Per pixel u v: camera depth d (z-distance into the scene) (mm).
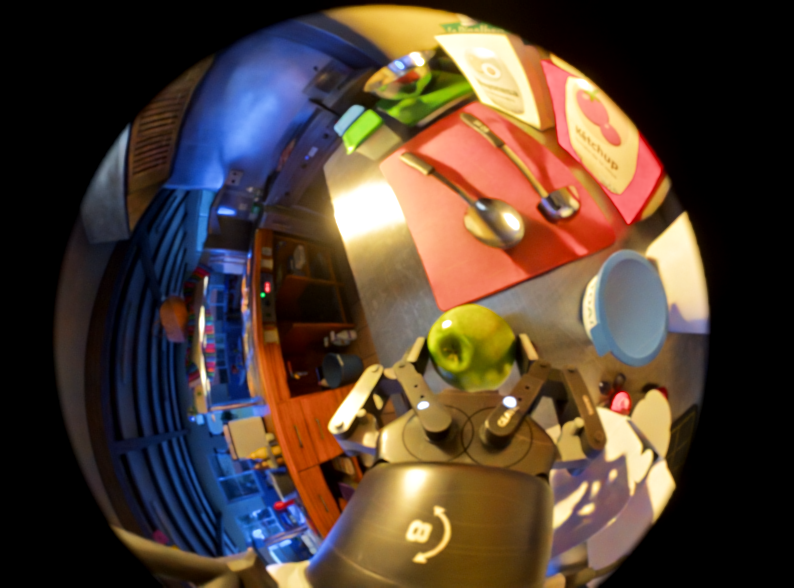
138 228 649
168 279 2708
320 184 1609
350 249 434
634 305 57
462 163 212
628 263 55
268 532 856
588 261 127
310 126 646
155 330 2127
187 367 775
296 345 1702
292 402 1046
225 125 472
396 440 75
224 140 608
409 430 78
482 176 196
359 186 408
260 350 1000
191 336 835
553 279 168
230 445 862
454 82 133
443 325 135
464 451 61
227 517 2720
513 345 119
